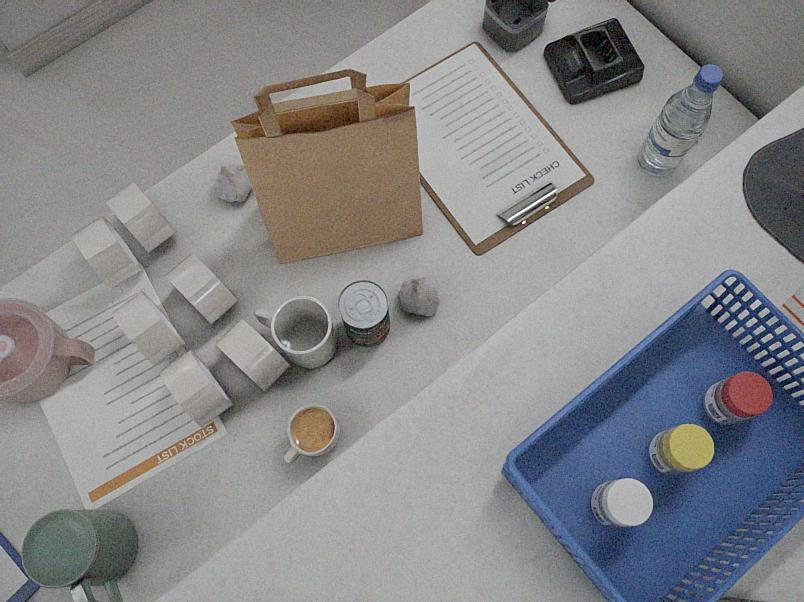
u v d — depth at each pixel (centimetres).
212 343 102.7
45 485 96.6
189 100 209.3
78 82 211.7
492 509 71.0
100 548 83.3
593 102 114.8
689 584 65.9
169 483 96.5
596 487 71.2
